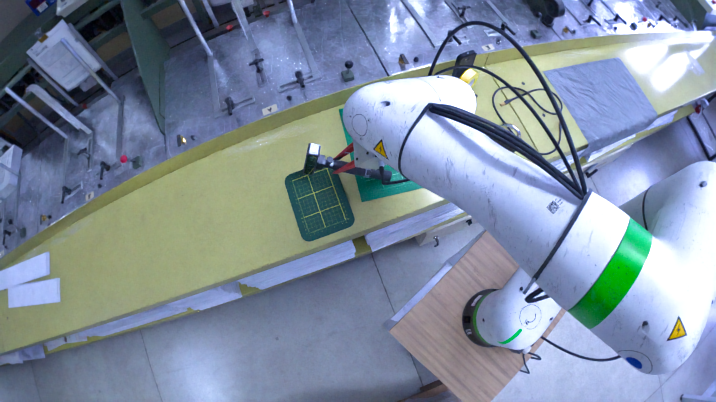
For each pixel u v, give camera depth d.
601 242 0.263
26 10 0.990
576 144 0.870
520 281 0.640
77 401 1.308
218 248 0.805
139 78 0.922
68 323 0.736
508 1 0.980
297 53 0.907
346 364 1.431
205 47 0.875
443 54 0.894
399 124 0.397
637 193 1.632
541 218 0.302
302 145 0.882
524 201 0.316
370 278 1.547
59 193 0.806
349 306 1.511
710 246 0.218
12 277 0.759
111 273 0.787
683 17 1.059
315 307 1.512
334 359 1.439
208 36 1.120
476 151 0.358
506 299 0.630
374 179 0.846
